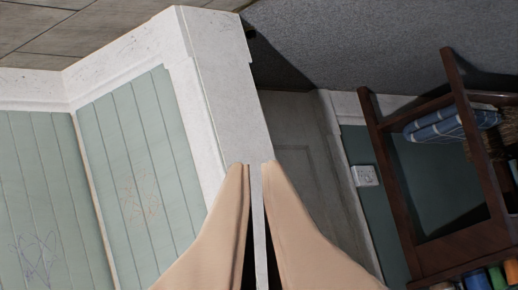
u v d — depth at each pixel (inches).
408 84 226.07
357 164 214.76
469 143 205.46
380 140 216.08
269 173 7.82
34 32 152.56
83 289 158.26
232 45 162.03
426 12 187.86
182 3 156.70
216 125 153.75
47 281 154.40
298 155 203.92
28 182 157.83
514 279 203.57
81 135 167.08
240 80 160.63
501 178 245.17
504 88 250.04
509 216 203.62
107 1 149.34
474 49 215.53
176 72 156.11
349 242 205.02
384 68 211.34
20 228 154.23
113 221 162.97
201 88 154.55
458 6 189.40
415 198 224.65
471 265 203.45
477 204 240.32
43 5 145.27
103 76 163.83
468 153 229.98
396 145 226.29
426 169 231.03
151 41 158.91
